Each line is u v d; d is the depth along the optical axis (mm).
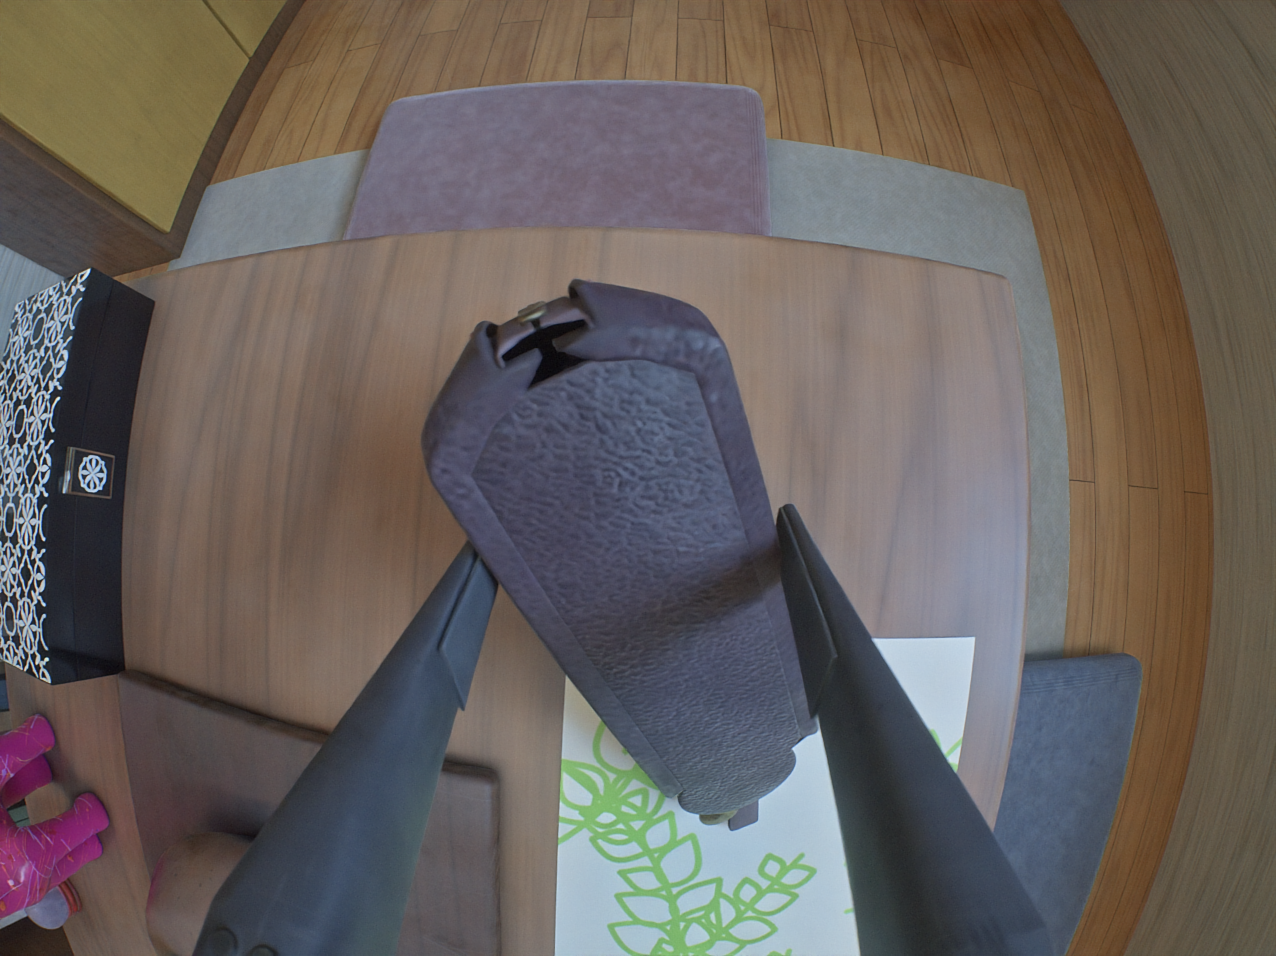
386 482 251
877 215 631
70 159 397
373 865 61
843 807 80
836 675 93
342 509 250
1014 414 240
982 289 248
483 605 121
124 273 698
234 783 220
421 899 210
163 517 256
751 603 139
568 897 223
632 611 130
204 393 263
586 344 96
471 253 263
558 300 107
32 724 226
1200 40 374
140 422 265
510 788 231
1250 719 414
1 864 129
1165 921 423
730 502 121
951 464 239
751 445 116
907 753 71
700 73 679
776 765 191
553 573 119
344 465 253
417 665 90
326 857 55
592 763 231
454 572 114
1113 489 581
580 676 139
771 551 132
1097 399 596
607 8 707
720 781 186
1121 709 476
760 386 247
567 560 119
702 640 142
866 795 72
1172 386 591
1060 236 626
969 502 236
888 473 240
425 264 263
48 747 233
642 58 687
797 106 665
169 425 263
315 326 263
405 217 587
